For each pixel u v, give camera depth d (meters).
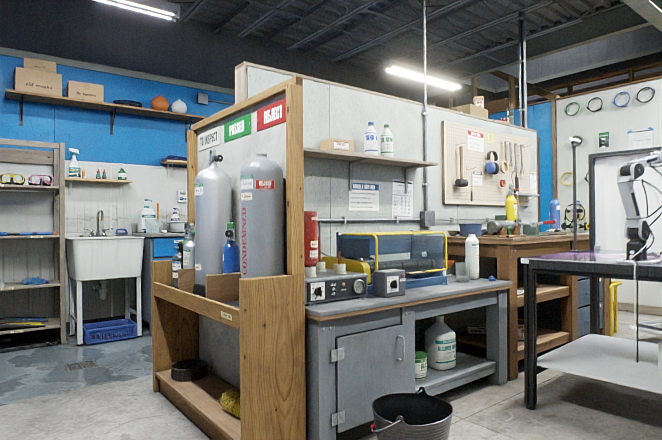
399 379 2.154
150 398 2.540
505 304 2.737
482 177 3.618
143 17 4.676
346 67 6.374
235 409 1.992
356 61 6.314
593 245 2.987
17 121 3.857
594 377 2.149
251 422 1.739
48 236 3.631
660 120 4.579
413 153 3.154
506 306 2.743
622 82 6.043
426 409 1.973
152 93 4.564
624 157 2.877
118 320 4.026
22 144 3.532
